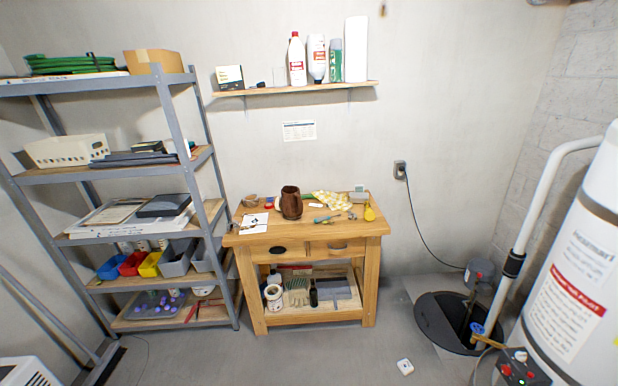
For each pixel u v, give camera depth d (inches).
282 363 61.88
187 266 65.10
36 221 52.42
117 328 68.56
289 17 51.08
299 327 70.31
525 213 65.75
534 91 59.28
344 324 70.22
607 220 27.02
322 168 66.30
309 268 76.89
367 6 50.69
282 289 70.65
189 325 69.02
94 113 58.15
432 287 79.73
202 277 62.68
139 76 40.92
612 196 26.58
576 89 51.38
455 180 69.26
